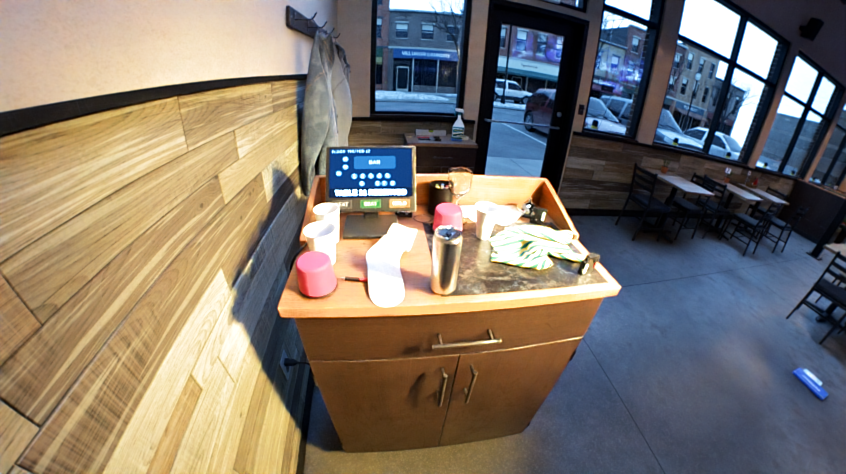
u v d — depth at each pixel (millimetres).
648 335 1798
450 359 762
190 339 487
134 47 315
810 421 1012
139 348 344
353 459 1116
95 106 251
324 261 601
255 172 859
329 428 1234
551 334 774
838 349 1442
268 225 985
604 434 1212
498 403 953
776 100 2909
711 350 1623
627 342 1753
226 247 673
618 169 3249
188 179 508
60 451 180
